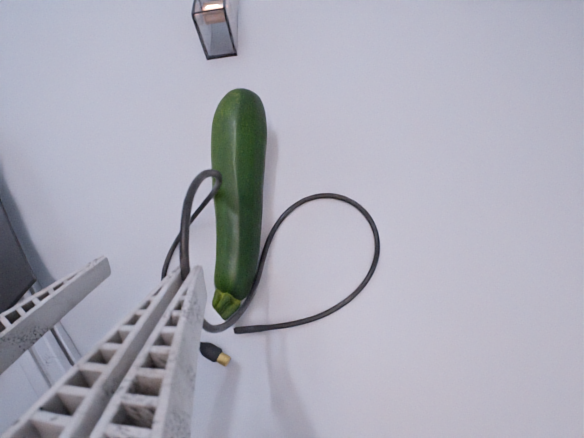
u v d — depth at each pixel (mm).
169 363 95
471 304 275
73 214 328
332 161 326
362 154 327
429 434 244
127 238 315
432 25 380
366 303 283
